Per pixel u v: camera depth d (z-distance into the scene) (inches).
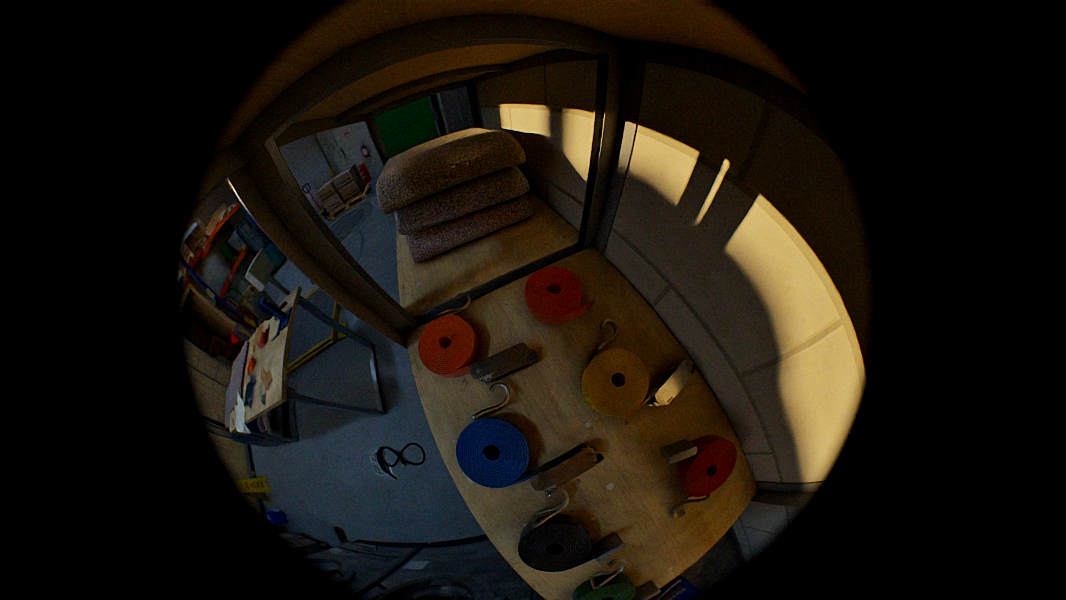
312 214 5.31
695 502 5.32
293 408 36.11
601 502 7.21
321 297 67.19
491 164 14.17
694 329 10.88
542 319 13.96
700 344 10.62
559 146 15.22
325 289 6.65
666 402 9.20
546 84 11.02
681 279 10.74
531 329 14.10
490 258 18.14
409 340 14.03
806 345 2.74
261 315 14.73
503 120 20.76
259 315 14.17
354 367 50.19
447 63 7.74
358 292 9.32
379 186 11.83
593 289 15.62
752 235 5.09
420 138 54.77
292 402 37.46
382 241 86.57
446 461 9.20
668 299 12.53
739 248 6.07
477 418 10.12
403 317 13.06
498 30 2.87
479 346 13.60
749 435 6.06
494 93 18.18
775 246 4.01
